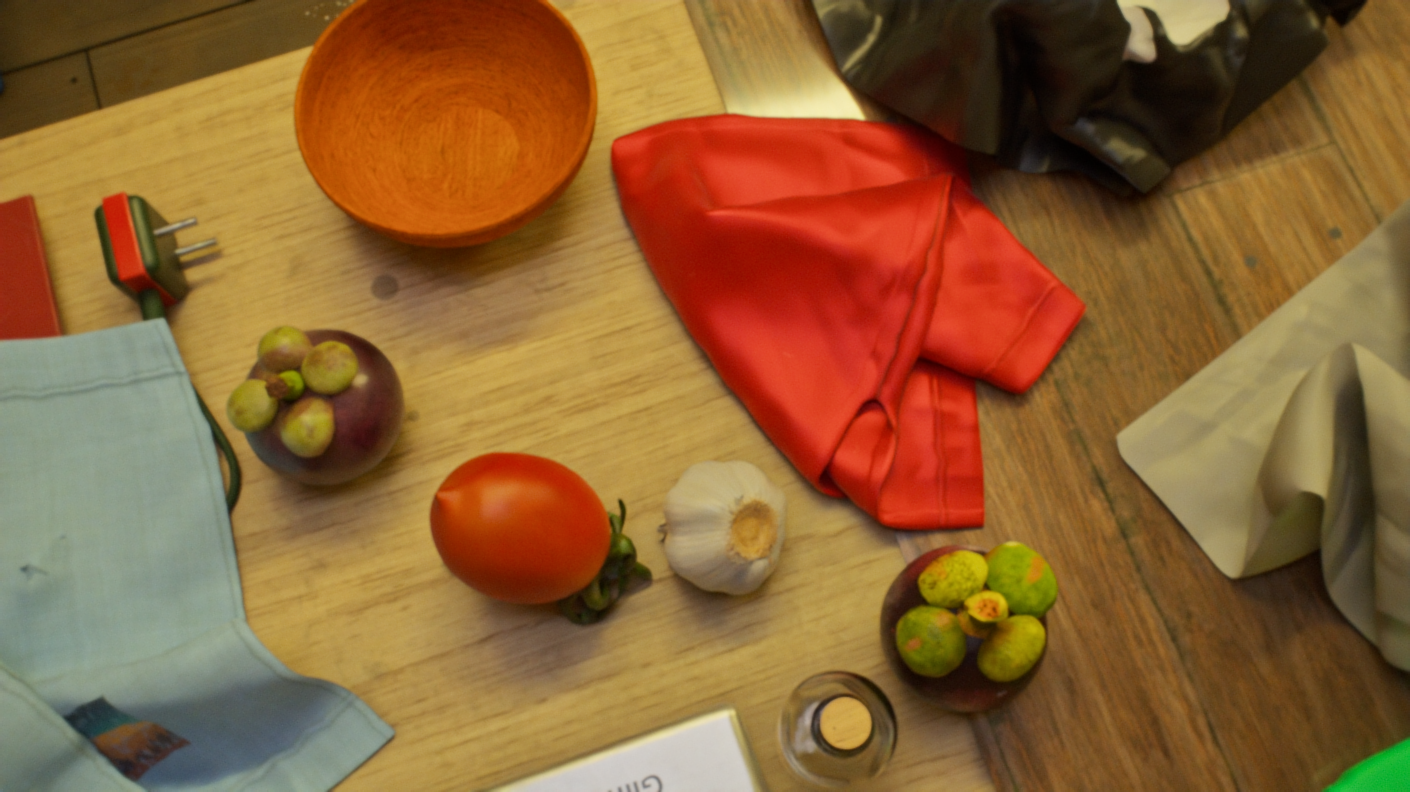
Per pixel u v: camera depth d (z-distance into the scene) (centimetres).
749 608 52.8
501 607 52.9
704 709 49.9
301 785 50.9
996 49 52.5
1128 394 54.8
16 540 50.6
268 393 48.4
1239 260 56.4
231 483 54.2
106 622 51.0
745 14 60.3
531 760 51.2
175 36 164.1
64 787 48.0
